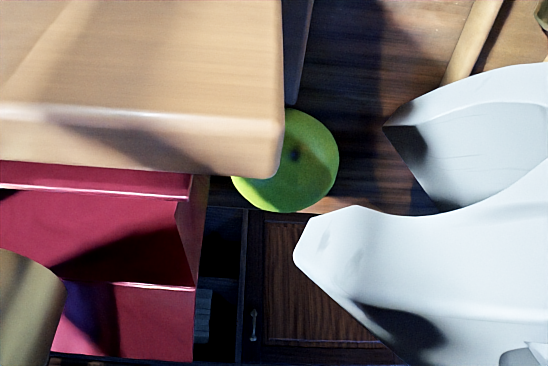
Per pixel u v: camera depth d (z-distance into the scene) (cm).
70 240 12.5
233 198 35.5
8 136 7.4
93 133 7.4
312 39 25.2
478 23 22.4
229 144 7.6
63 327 11.7
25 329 8.2
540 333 7.3
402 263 9.8
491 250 8.4
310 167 24.5
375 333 13.2
